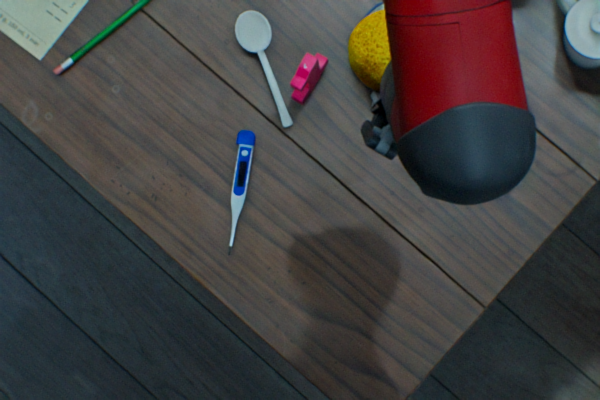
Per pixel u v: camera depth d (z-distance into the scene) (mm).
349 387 1665
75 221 2467
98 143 1723
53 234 2467
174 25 1737
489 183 1053
